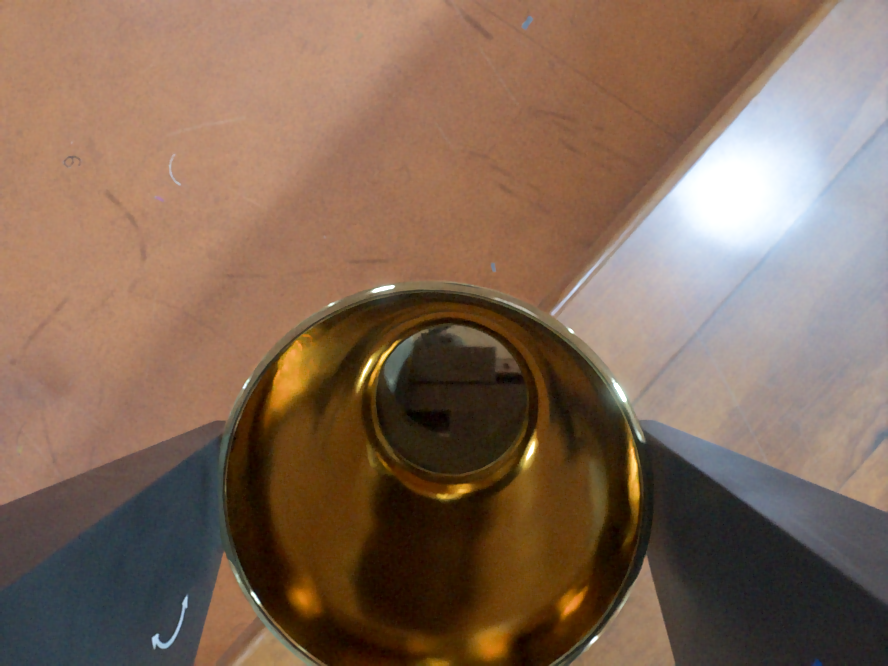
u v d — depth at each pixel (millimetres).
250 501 120
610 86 1010
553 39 993
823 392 285
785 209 273
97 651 70
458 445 205
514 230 1024
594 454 139
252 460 121
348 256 1004
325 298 1009
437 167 1001
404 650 123
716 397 280
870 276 280
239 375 1011
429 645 126
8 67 925
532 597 132
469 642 126
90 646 69
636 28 1003
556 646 113
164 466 92
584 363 108
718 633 84
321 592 129
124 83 943
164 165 962
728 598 81
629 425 105
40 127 939
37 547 64
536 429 197
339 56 967
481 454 204
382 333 189
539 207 1023
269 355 108
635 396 277
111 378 993
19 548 63
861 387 286
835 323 281
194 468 100
